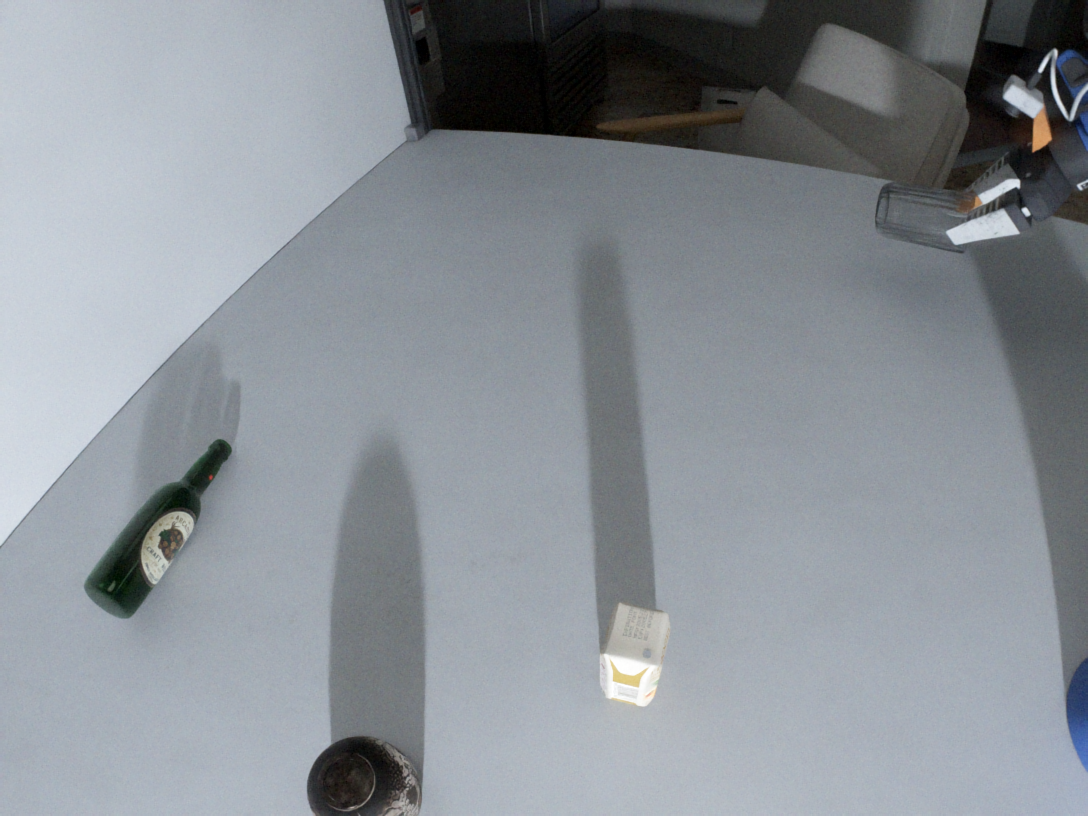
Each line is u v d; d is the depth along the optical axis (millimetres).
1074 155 444
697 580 520
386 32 1051
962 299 712
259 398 740
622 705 458
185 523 584
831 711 428
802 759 409
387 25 1047
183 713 484
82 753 461
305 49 893
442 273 863
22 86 533
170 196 756
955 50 2017
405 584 552
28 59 529
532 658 493
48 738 471
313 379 750
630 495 587
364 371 747
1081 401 580
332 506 619
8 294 586
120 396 760
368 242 947
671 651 482
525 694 473
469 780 432
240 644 525
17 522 648
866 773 392
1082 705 372
